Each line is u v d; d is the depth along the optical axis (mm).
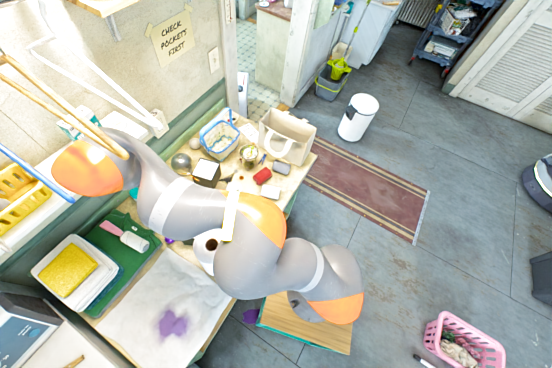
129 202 1144
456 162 2583
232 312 1719
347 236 2071
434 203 2301
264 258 517
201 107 1342
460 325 1608
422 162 2550
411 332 1734
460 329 1766
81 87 758
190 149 1327
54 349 833
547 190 2256
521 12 2336
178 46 1002
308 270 627
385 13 2716
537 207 2360
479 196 2379
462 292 1900
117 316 902
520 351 1720
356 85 3135
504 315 1835
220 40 1209
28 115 674
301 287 636
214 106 1427
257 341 1641
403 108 2969
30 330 795
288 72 2509
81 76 743
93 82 782
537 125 2912
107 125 825
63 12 632
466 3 3067
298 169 1309
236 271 505
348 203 2231
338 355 1633
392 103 3003
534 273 1998
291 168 1309
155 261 1017
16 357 783
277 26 2361
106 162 534
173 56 1004
